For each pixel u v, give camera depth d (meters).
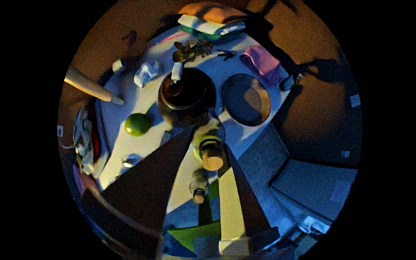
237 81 0.239
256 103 0.242
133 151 0.206
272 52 0.486
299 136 0.773
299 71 0.400
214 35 0.228
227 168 0.067
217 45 0.257
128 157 0.203
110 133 0.201
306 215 0.280
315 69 0.262
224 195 0.055
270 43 0.434
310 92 0.412
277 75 0.248
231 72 0.249
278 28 0.276
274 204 1.090
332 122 0.292
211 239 0.268
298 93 0.530
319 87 0.308
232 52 0.258
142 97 0.221
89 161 0.107
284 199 0.664
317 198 0.287
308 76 0.353
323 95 0.303
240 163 1.108
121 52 0.183
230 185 0.056
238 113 0.234
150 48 0.238
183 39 0.250
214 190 1.040
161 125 0.220
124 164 0.185
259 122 0.223
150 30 0.202
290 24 0.177
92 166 0.119
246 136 0.235
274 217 1.063
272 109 0.250
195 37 0.255
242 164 1.109
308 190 0.462
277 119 0.983
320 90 0.311
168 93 0.151
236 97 0.238
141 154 0.208
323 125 0.404
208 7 0.136
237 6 0.254
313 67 0.268
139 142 0.211
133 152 0.206
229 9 0.150
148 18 0.139
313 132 0.553
